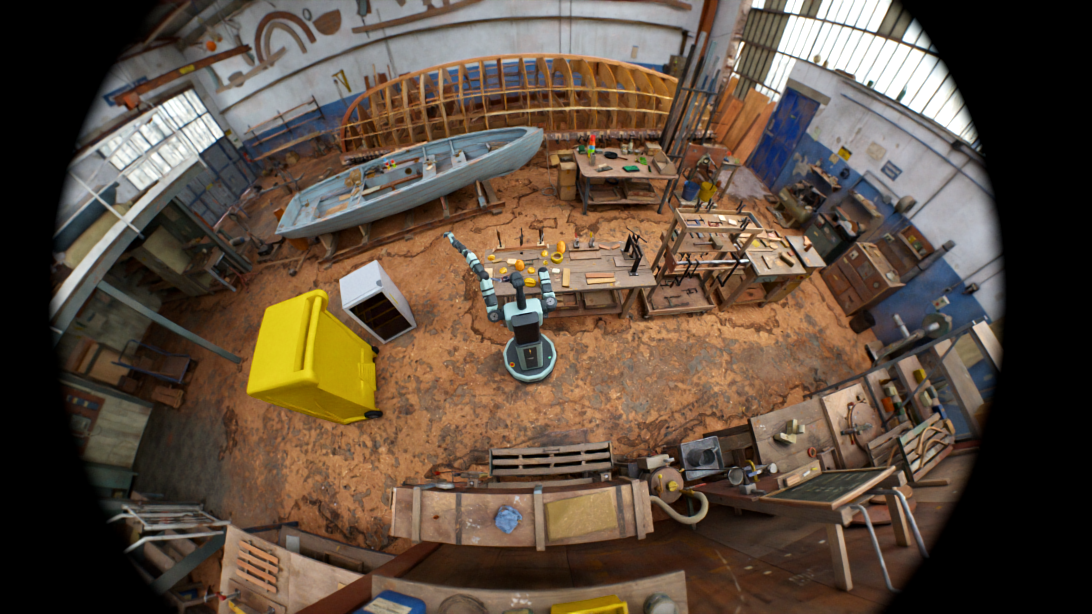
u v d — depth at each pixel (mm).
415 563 1137
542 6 4626
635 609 556
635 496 1055
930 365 1383
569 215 4018
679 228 3770
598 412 2413
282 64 4653
